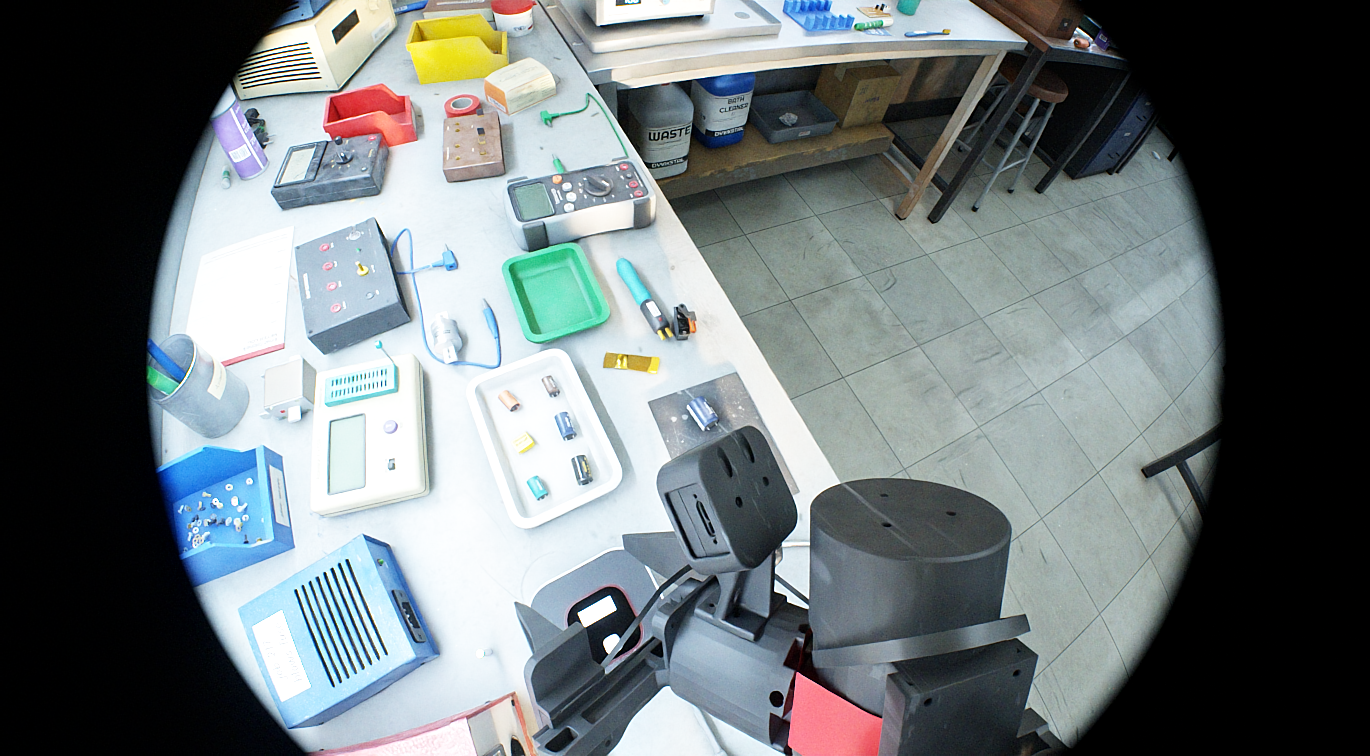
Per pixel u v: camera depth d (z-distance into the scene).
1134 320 1.776
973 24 1.195
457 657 0.371
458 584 0.400
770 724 0.162
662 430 0.490
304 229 0.581
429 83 0.767
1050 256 1.898
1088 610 1.173
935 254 1.806
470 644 0.378
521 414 0.483
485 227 0.608
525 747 0.331
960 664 0.119
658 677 0.192
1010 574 1.213
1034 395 1.521
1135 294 1.862
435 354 0.510
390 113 0.707
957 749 0.117
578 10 0.944
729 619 0.186
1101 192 2.240
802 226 1.798
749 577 0.186
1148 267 1.980
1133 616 1.165
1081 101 2.039
